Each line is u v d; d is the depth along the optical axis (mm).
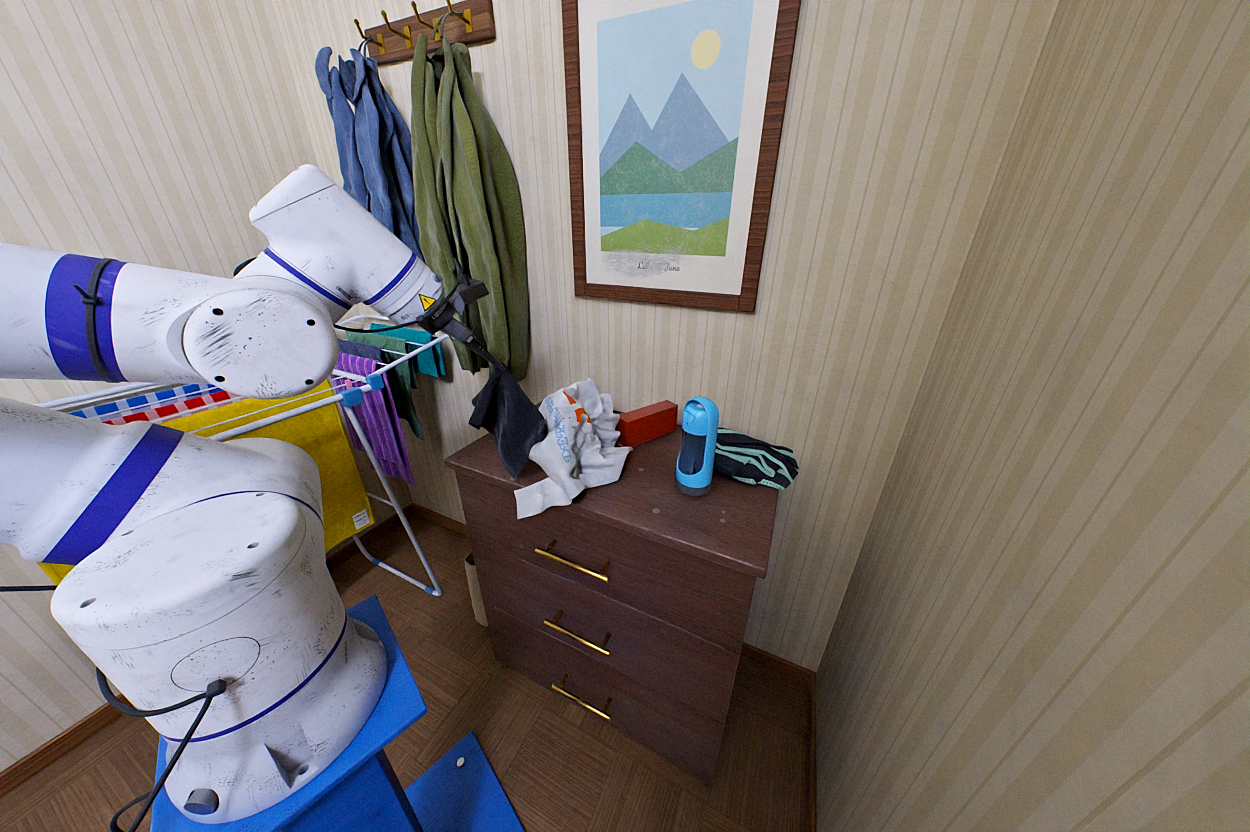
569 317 1028
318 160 1211
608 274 920
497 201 922
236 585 327
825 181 685
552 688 945
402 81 976
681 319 896
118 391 913
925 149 615
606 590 774
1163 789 216
